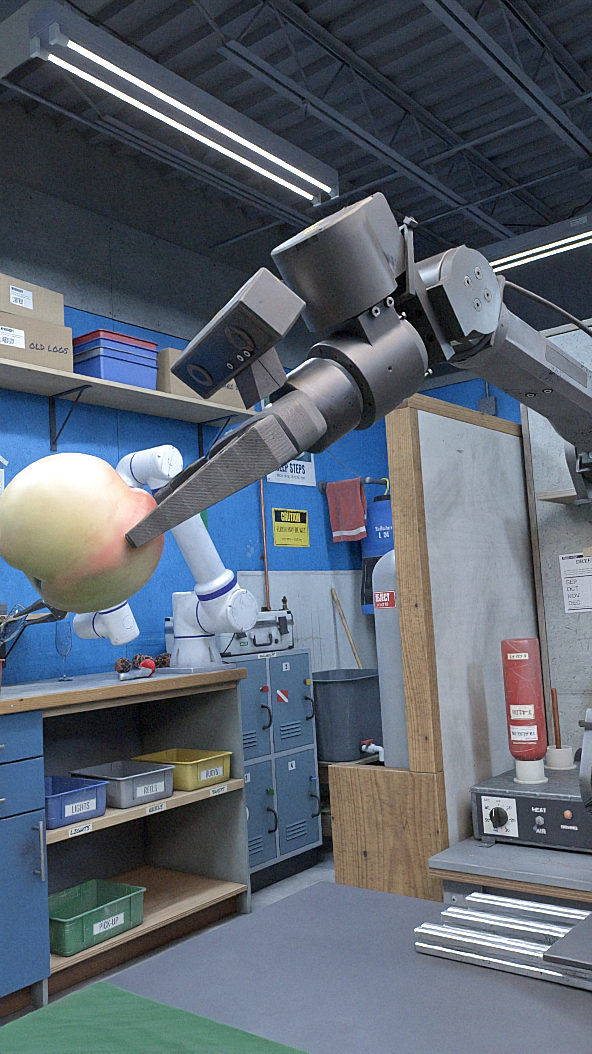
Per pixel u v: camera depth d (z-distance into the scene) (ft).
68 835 8.995
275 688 12.436
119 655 12.207
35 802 8.698
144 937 9.907
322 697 13.276
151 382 12.008
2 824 8.395
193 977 2.504
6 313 10.347
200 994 2.390
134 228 13.410
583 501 2.545
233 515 14.342
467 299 1.837
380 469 17.977
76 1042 2.152
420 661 6.258
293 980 2.444
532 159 14.331
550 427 7.655
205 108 8.647
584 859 5.622
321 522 16.207
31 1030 2.223
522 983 2.341
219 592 10.472
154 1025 2.218
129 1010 2.311
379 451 18.018
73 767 11.378
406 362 1.710
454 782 6.345
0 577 10.879
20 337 10.453
